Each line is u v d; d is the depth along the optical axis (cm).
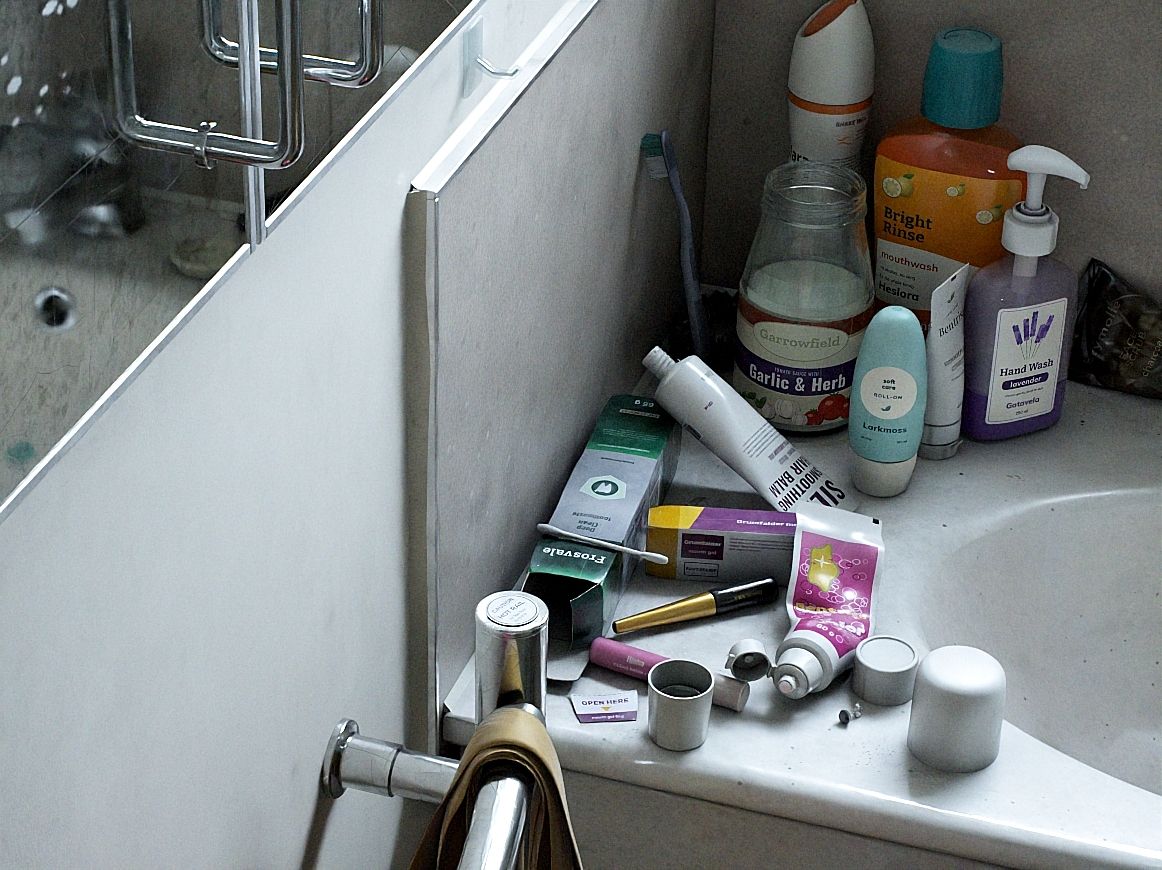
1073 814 134.5
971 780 136.5
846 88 163.5
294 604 118.7
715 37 170.5
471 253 130.7
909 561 153.2
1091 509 159.5
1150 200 166.9
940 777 136.7
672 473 158.9
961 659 136.8
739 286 163.9
